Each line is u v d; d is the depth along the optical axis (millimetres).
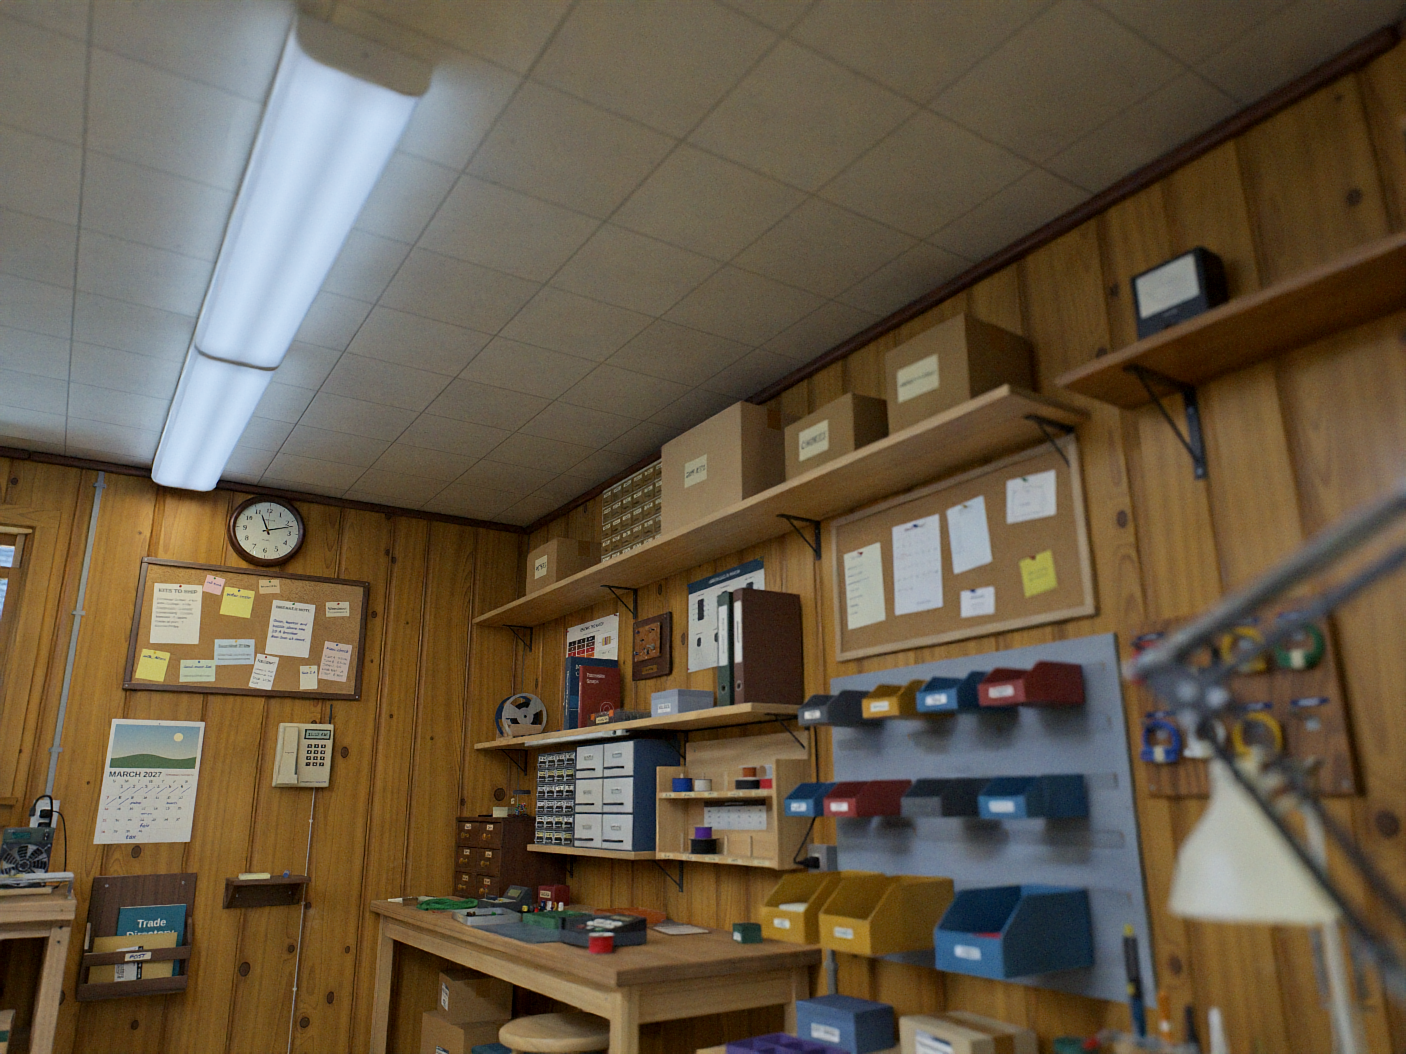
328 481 3657
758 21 1519
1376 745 1424
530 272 2231
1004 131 1772
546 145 1802
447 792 3841
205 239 2093
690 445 2745
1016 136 1786
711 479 2627
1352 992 1406
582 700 3243
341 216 1889
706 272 2236
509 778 3991
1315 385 1568
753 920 2584
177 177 1886
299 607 3682
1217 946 1574
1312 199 1614
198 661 3449
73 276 2235
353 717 3712
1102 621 1833
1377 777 1417
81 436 3198
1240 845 936
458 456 3404
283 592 3665
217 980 3285
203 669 3458
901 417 2043
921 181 1913
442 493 3806
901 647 2242
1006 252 2127
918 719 2125
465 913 3038
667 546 2830
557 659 3850
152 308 2381
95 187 1915
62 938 2544
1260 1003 1508
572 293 2324
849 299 2360
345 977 3498
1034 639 1956
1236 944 1550
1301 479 1567
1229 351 1604
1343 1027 1220
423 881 3717
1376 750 1423
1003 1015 1894
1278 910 895
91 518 3376
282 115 1623
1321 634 1493
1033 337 2071
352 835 3617
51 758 3163
